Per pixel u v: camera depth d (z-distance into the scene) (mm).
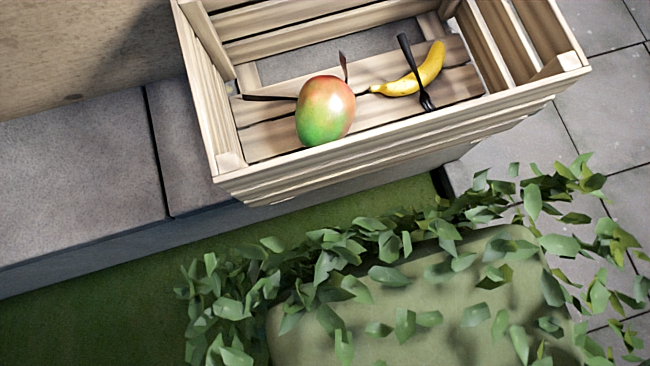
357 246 393
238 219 946
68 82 593
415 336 405
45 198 606
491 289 398
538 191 397
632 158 1143
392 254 389
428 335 405
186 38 439
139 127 637
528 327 407
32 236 590
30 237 590
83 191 609
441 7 658
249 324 559
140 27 527
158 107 647
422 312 411
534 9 473
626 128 1168
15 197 606
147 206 603
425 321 365
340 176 553
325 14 622
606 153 1147
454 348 402
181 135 633
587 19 1269
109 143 630
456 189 1041
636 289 387
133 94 653
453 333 406
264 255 378
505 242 391
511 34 531
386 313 411
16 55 508
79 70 574
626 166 1136
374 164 546
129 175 616
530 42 1246
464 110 417
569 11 1277
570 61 427
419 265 430
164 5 502
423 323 363
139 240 826
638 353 1003
